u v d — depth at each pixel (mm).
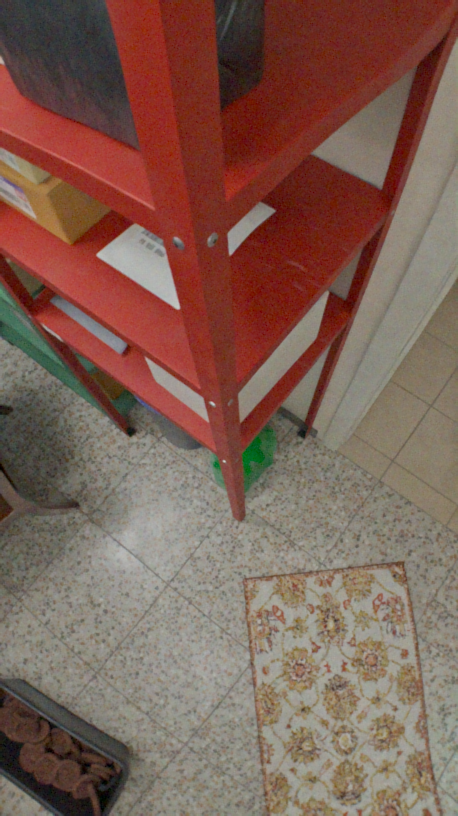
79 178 357
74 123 363
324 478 1842
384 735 1516
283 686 1581
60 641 1639
